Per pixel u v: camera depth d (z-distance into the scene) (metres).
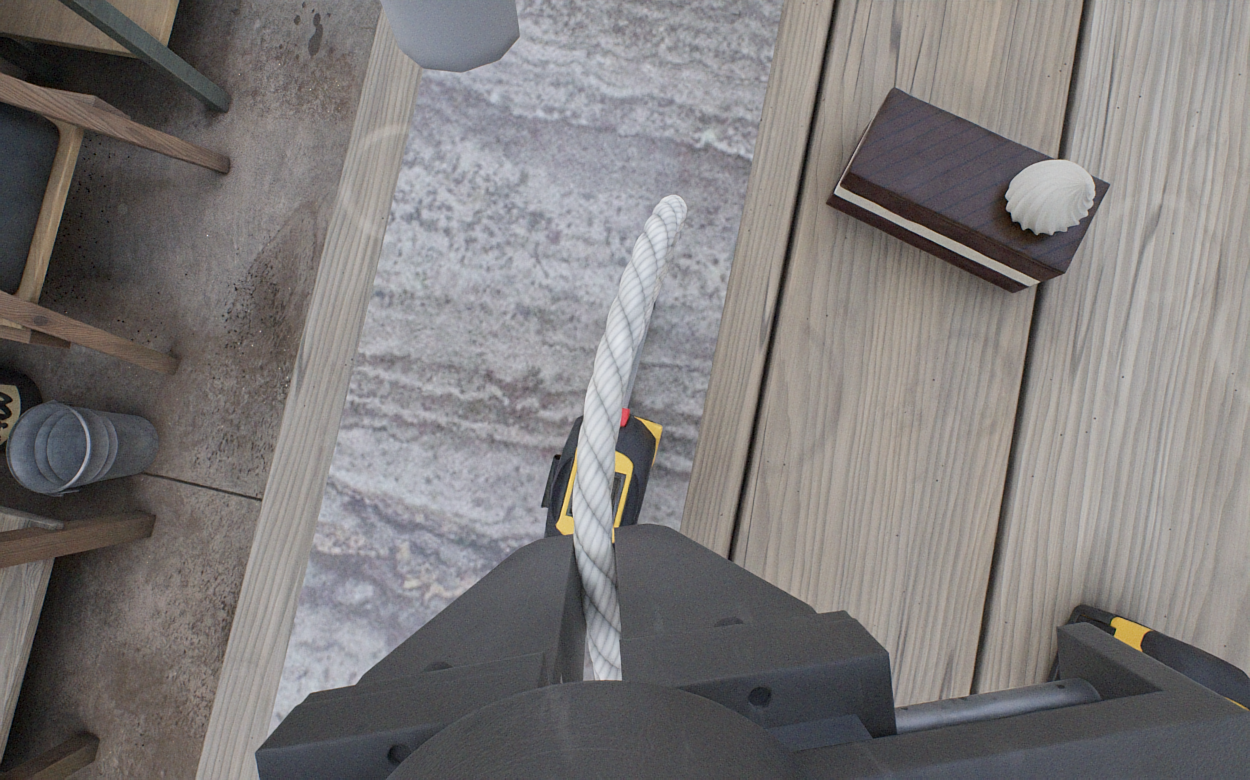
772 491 0.311
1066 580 0.297
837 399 0.313
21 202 0.939
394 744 0.066
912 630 0.301
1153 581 0.294
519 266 0.330
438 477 0.324
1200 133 0.309
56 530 1.023
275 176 1.257
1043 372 0.306
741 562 0.310
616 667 0.144
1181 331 0.302
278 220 1.248
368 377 0.331
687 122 0.329
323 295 0.339
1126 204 0.309
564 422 0.321
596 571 0.138
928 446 0.307
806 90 0.327
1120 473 0.299
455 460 0.324
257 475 1.207
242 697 0.324
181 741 1.175
